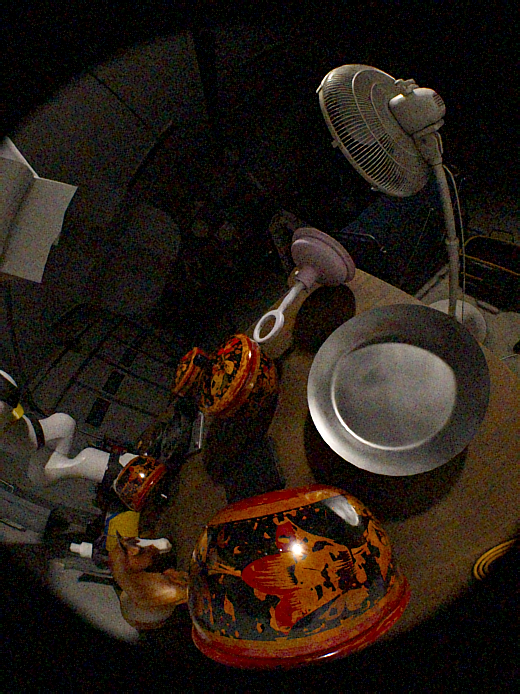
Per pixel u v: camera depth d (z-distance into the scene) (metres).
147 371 3.698
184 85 0.664
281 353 0.277
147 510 0.330
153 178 1.917
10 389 0.145
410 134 0.179
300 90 1.972
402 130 0.176
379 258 0.753
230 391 0.177
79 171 0.749
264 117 2.604
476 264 0.421
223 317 3.764
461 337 0.081
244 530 0.055
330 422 0.140
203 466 0.270
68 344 2.491
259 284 3.135
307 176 2.326
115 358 3.223
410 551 0.051
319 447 0.154
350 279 0.219
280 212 1.836
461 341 0.081
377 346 0.152
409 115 0.127
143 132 0.967
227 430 0.276
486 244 0.422
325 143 1.511
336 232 0.893
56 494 1.110
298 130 2.871
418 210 0.541
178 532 0.213
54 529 0.311
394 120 0.163
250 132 2.889
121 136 0.803
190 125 1.404
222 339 3.079
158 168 1.798
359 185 1.490
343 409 0.148
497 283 0.381
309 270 0.218
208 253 3.526
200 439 0.312
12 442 0.156
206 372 0.216
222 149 2.674
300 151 3.634
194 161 2.489
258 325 0.268
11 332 0.733
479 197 0.545
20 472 0.863
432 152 0.177
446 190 0.237
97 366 2.790
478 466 0.051
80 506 1.262
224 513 0.071
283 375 0.248
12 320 0.693
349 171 1.366
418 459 0.075
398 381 0.122
